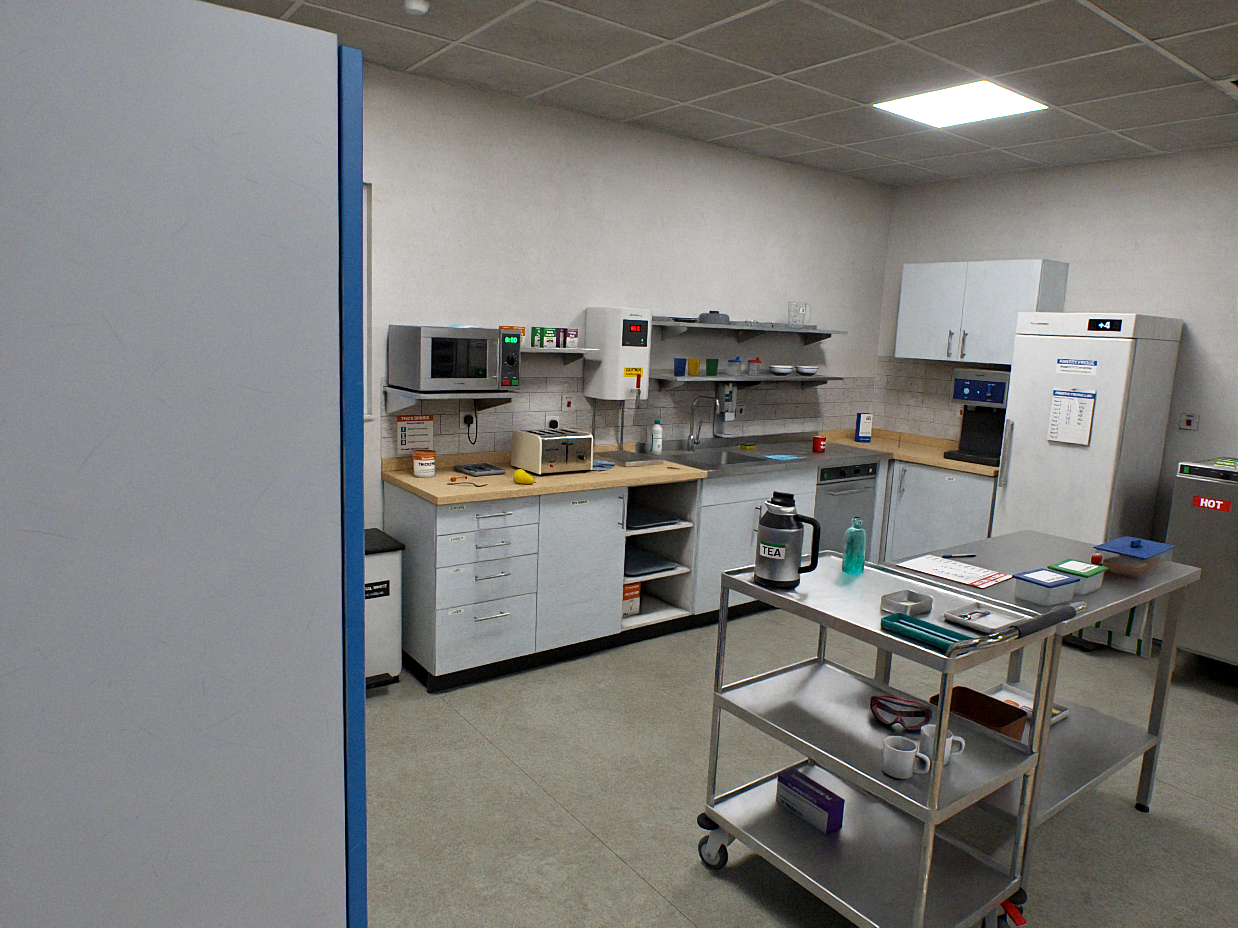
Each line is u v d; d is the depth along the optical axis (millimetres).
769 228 5095
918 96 3608
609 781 2913
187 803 555
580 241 4275
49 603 488
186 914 565
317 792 610
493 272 4001
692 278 4778
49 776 502
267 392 546
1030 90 3451
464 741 3146
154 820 543
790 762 3096
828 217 5410
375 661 3518
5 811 491
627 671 3857
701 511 4274
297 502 569
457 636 3504
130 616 516
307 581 582
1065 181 4830
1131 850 2632
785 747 3208
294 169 534
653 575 4183
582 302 4341
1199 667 4200
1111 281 4662
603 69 3442
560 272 4231
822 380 5349
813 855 2229
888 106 3786
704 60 3269
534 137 4021
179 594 532
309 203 543
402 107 3609
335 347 568
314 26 3069
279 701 582
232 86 505
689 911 2274
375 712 3344
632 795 2831
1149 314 4516
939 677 3942
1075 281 4820
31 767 496
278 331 544
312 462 571
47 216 459
